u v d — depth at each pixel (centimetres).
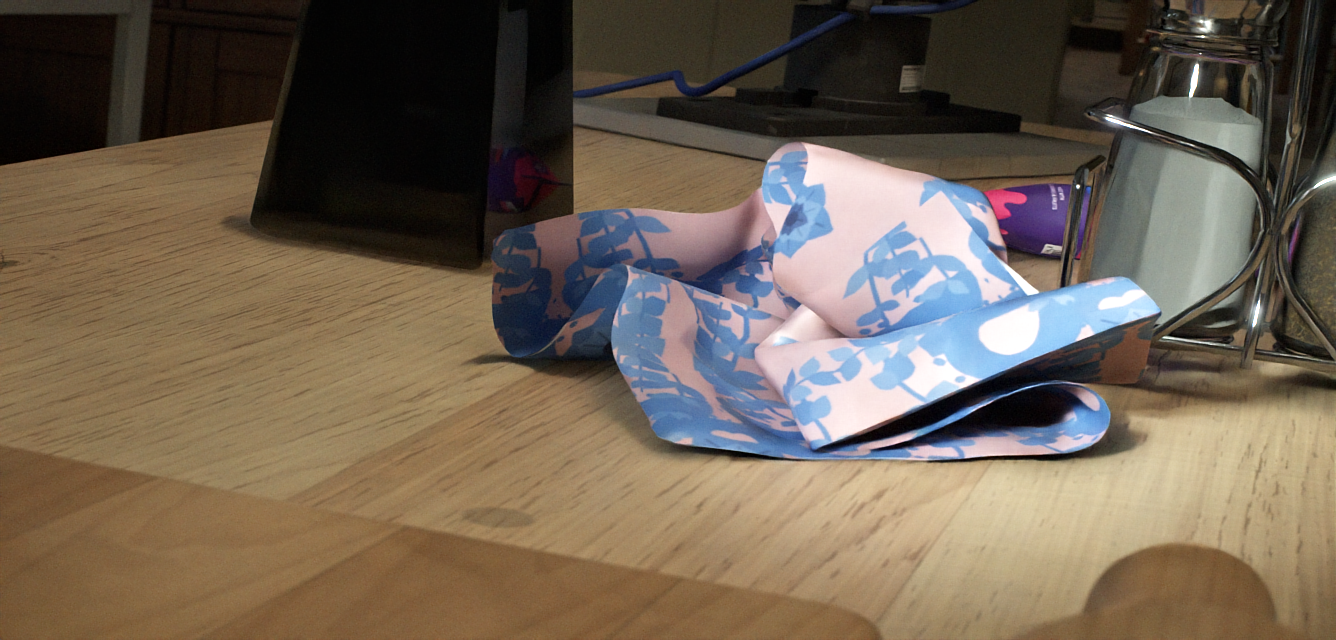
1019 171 99.6
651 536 39.5
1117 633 21.8
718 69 246.7
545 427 46.6
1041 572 39.3
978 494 44.3
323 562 30.4
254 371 49.1
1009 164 98.8
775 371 48.4
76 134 276.3
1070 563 40.0
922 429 47.1
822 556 39.2
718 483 43.4
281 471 41.4
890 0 101.8
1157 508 44.4
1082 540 41.6
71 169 76.6
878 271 46.5
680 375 48.3
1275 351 55.2
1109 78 1170.9
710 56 245.8
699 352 50.6
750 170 93.2
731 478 43.9
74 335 51.0
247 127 92.7
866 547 40.0
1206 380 57.9
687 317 50.6
